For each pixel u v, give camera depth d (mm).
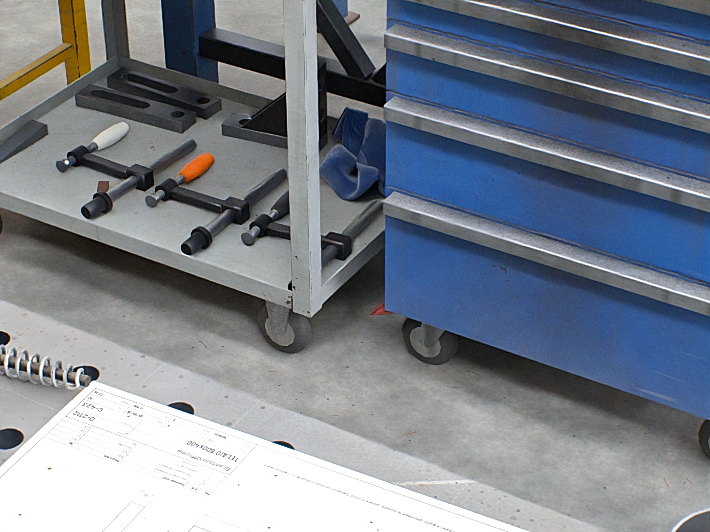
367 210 3004
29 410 1434
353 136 3179
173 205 3075
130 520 1319
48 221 3033
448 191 2606
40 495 1344
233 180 3147
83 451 1388
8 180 3152
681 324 2498
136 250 2946
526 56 2413
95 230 2977
